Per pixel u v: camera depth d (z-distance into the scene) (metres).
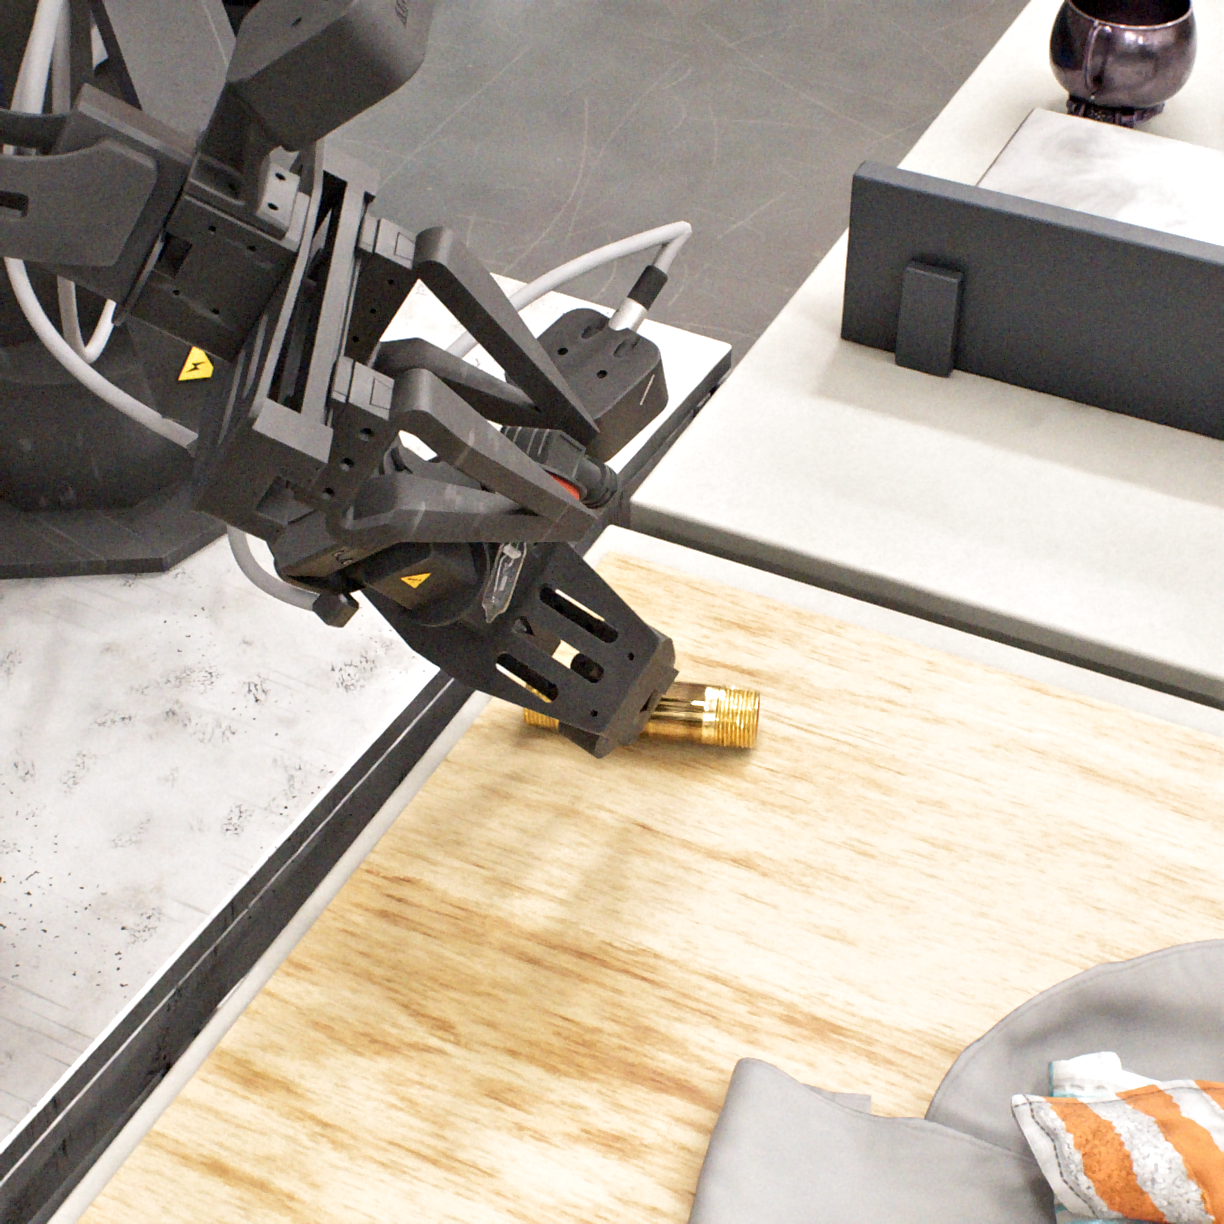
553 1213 0.851
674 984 0.933
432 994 0.929
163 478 1.162
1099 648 1.098
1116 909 0.965
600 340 0.886
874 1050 0.909
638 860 0.984
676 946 0.949
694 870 0.980
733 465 1.197
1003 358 1.244
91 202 0.640
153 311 0.671
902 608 1.138
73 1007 0.928
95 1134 0.939
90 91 0.660
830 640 1.091
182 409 0.815
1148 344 1.201
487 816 1.004
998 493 1.181
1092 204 1.276
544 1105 0.888
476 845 0.991
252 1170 0.865
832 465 1.198
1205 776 1.024
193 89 0.828
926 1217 0.843
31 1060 0.908
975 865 0.983
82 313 1.138
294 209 0.668
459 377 0.735
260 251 0.657
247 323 0.673
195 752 1.037
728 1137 0.857
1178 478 1.191
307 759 1.034
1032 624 1.108
